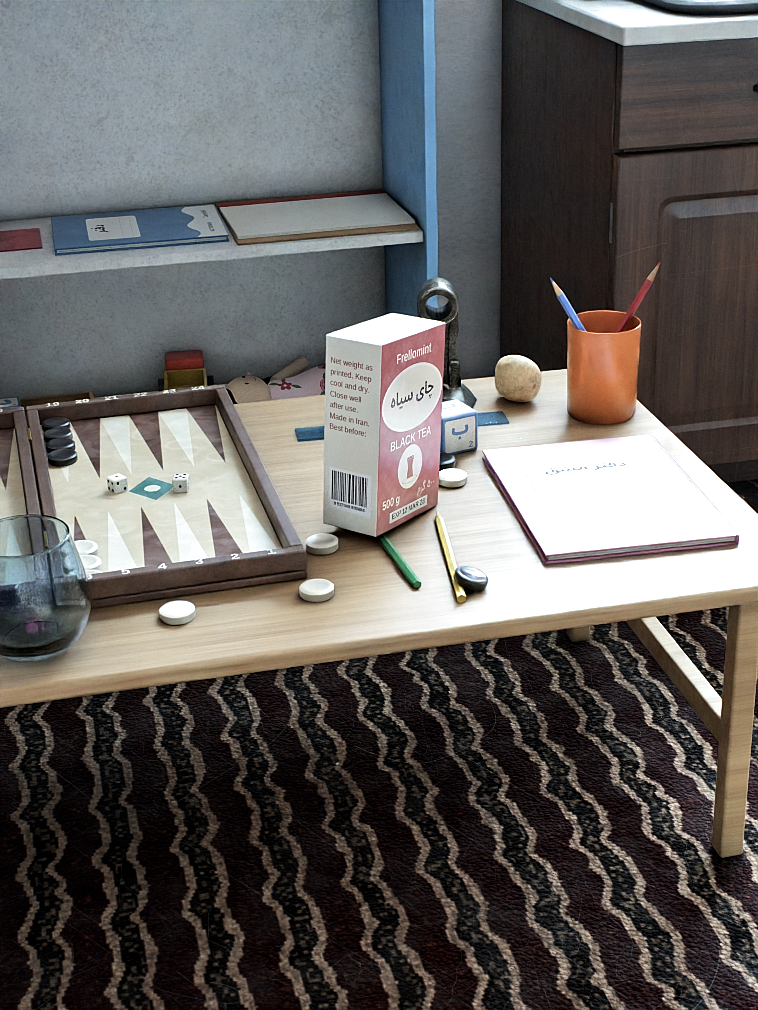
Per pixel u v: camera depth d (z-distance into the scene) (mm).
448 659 1773
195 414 1617
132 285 2324
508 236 2372
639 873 1426
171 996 1299
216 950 1348
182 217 2199
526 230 2283
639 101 1883
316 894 1411
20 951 1353
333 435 1340
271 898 1408
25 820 1521
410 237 2136
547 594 1269
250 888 1421
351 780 1568
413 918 1379
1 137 2200
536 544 1345
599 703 1683
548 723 1651
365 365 1303
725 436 2092
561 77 2063
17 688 1162
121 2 2165
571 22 1975
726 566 1305
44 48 2166
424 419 1372
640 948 1337
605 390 1569
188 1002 1292
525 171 2256
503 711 1674
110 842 1487
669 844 1463
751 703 1378
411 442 1361
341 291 2400
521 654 1779
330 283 2391
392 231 2138
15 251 2100
